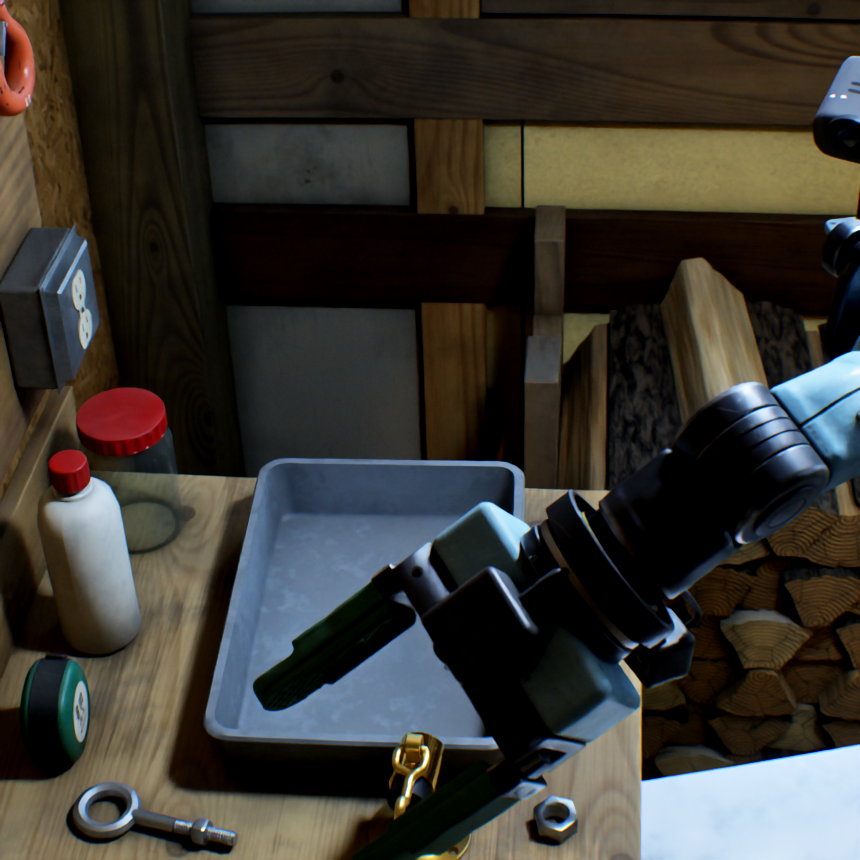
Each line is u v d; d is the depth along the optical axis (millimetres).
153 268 2100
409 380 2320
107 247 2092
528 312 2227
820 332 2086
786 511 604
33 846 1175
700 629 1919
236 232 2194
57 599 1323
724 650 1933
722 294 2030
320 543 1446
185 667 1329
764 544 1824
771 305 2090
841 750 1301
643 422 1909
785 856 1215
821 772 1283
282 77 2054
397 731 1251
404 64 2020
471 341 2242
